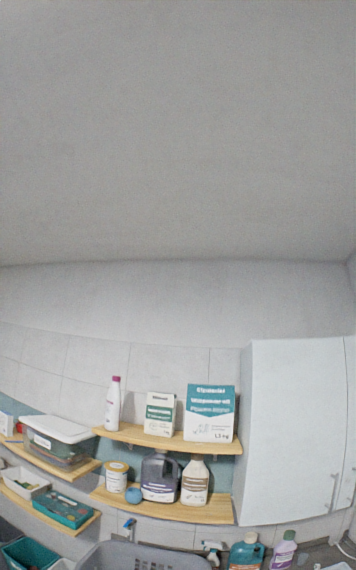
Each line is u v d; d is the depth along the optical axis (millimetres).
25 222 932
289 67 305
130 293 1152
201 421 686
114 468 624
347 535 327
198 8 195
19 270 1375
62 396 918
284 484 418
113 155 617
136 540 512
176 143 577
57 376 972
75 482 686
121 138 558
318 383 555
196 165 652
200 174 686
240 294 1072
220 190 745
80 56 291
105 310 1123
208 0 172
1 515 464
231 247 1073
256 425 531
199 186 737
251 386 601
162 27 245
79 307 1152
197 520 440
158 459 640
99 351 1018
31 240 1091
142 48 298
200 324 1028
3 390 942
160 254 1184
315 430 487
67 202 819
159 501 539
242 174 666
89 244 1124
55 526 377
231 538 494
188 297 1100
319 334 918
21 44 193
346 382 535
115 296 1155
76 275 1261
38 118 441
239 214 852
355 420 467
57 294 1215
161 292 1132
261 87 379
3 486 470
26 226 965
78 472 577
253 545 381
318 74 297
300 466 439
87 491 663
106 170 676
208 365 932
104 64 328
